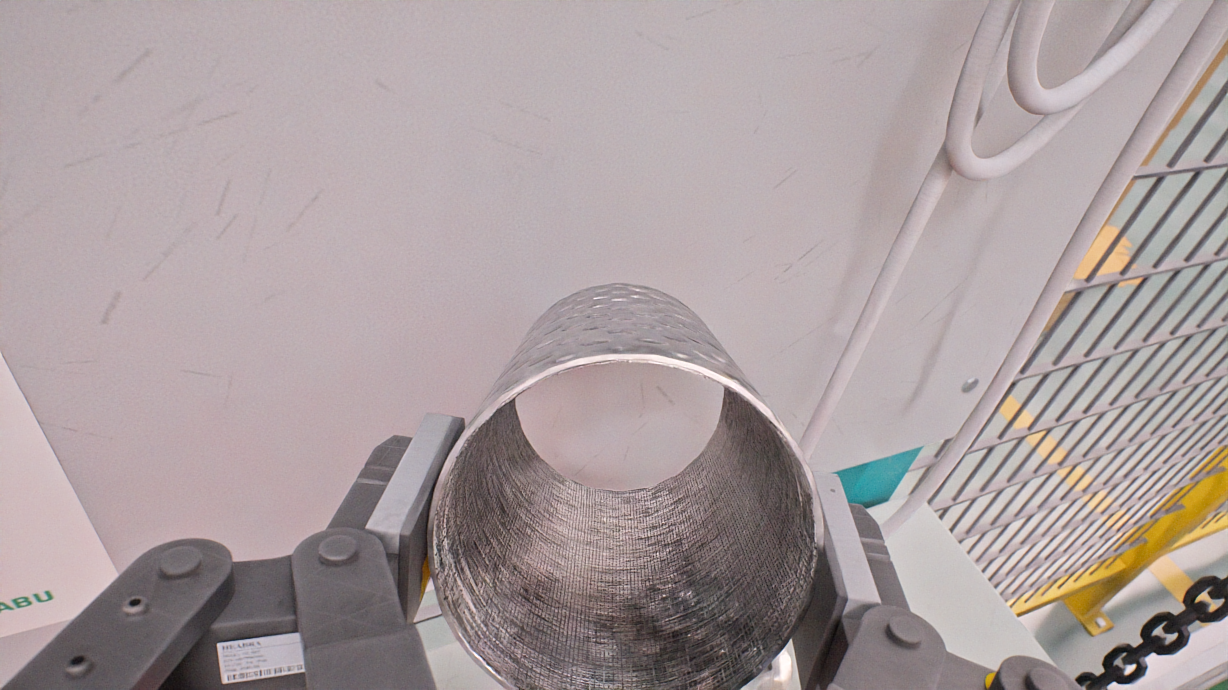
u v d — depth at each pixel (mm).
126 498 233
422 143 193
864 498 498
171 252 186
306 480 259
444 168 200
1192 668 761
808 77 229
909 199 287
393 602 105
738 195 250
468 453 152
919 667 110
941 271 330
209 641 105
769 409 127
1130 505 1159
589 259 243
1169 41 286
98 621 95
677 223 248
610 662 154
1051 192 323
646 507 229
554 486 230
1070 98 199
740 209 255
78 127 160
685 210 245
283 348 218
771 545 159
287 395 231
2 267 173
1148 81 298
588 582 184
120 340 197
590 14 188
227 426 229
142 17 152
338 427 248
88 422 209
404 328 231
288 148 181
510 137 202
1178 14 278
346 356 230
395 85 181
